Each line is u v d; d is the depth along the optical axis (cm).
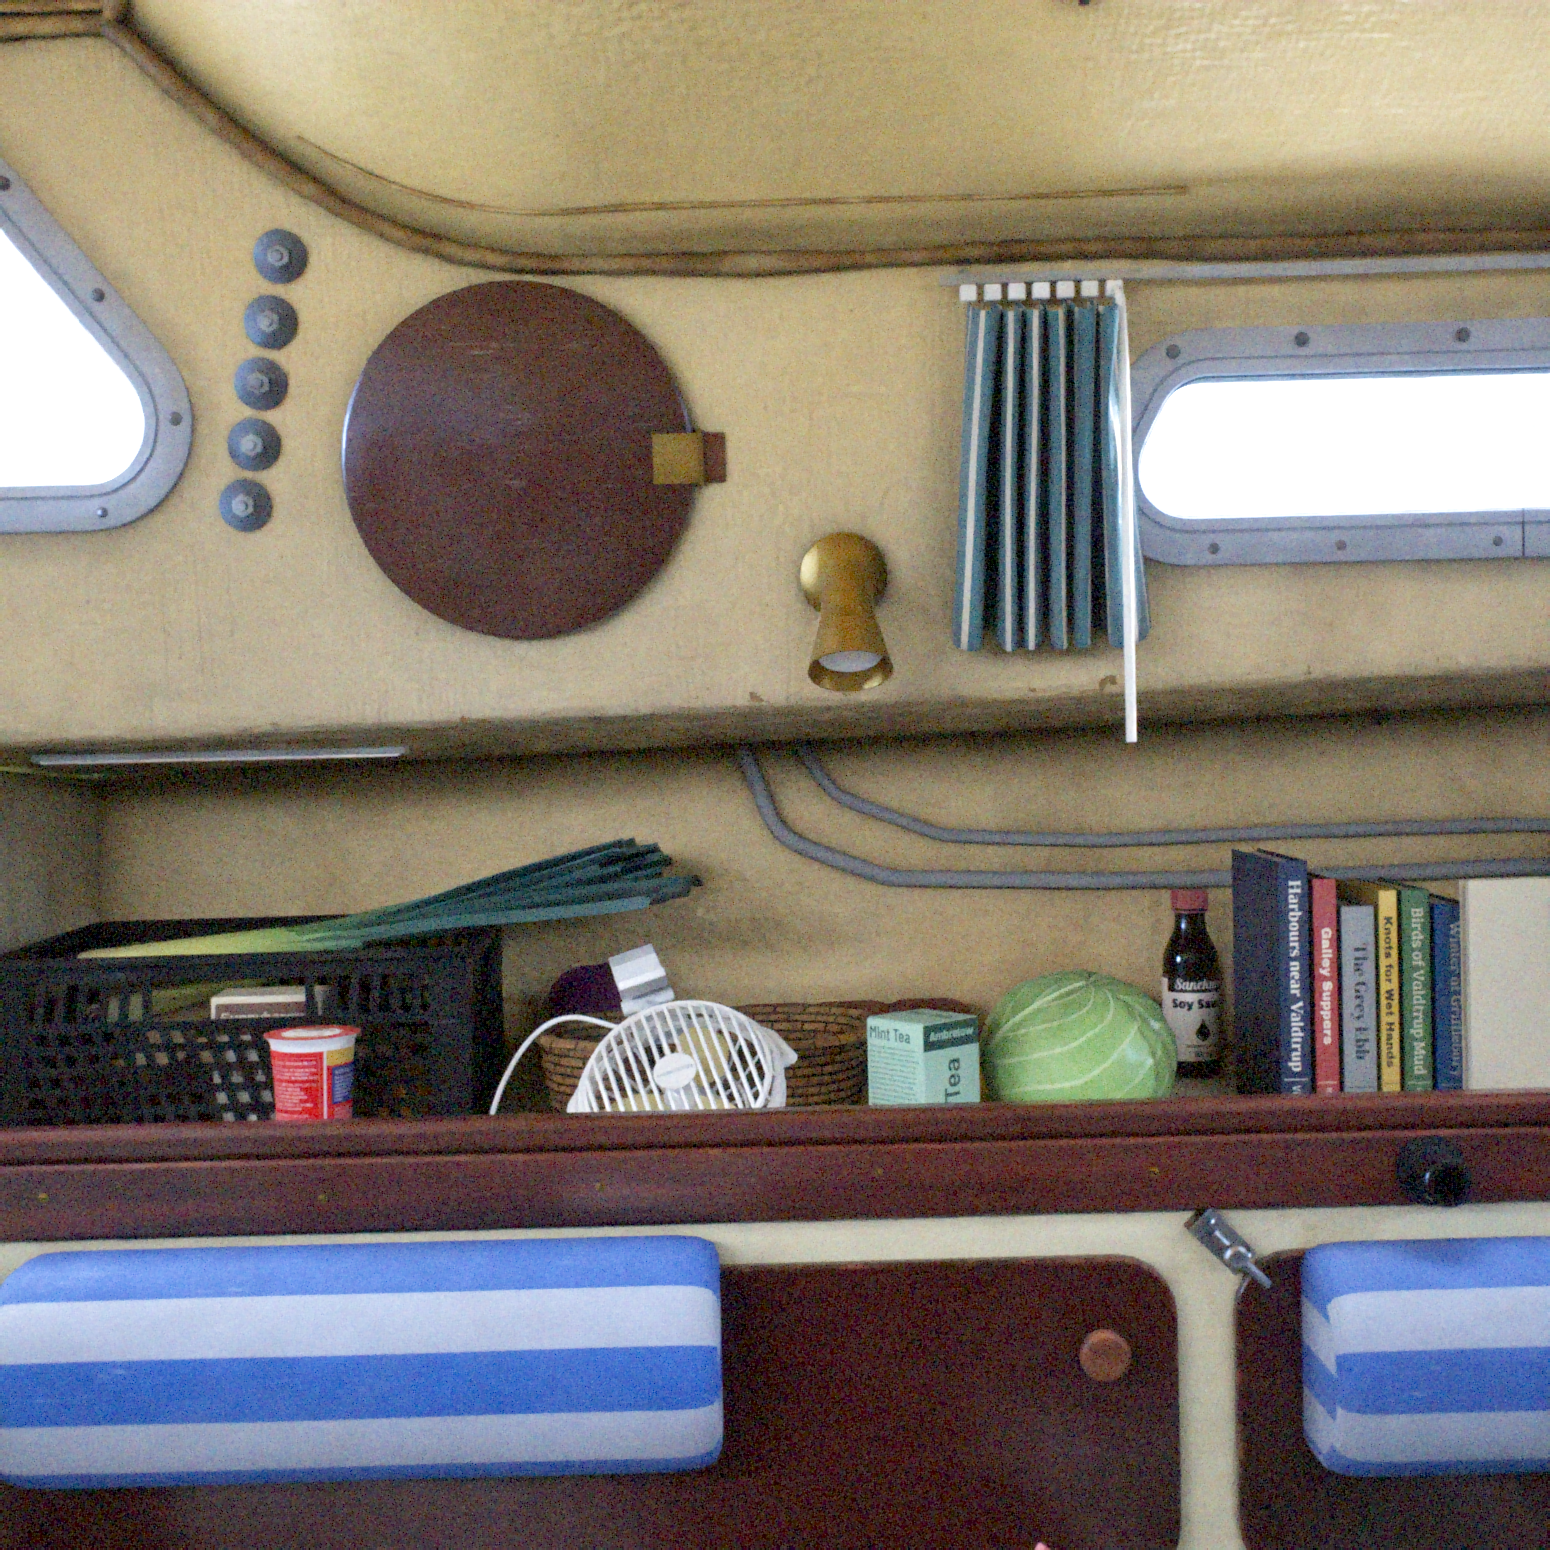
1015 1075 146.0
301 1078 142.7
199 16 131.6
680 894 159.0
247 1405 123.3
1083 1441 133.8
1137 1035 145.4
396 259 139.9
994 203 134.9
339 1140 133.5
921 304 140.0
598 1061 146.4
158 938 178.8
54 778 179.9
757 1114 134.2
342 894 192.0
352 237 139.6
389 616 144.4
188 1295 126.1
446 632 144.6
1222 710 175.1
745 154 130.2
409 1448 124.4
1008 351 130.9
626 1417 123.9
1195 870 188.0
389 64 126.7
